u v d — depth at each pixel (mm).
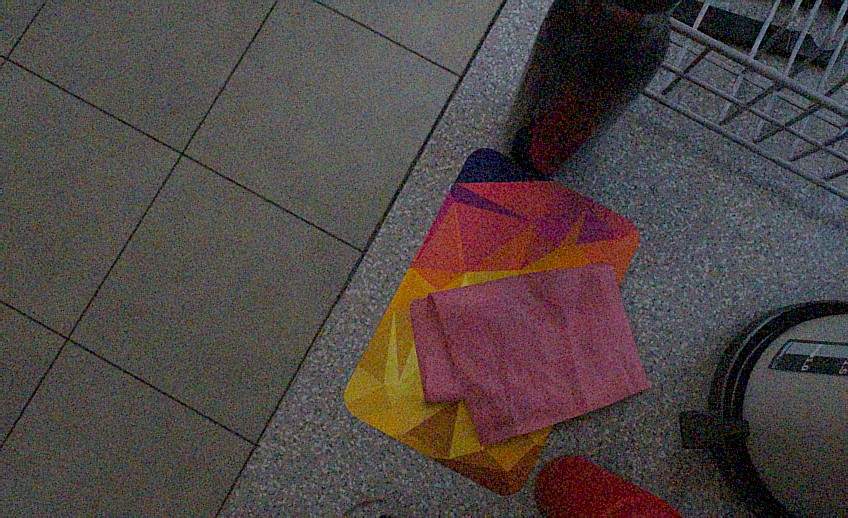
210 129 1470
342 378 513
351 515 498
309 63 1499
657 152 547
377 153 1473
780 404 445
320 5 1521
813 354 437
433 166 540
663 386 519
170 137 1464
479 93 551
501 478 504
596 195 540
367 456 505
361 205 1454
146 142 1461
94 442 1364
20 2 1501
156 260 1423
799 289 534
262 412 1382
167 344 1397
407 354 516
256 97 1484
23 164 1446
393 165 1470
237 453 1369
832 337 439
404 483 502
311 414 508
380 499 500
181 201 1444
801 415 424
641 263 533
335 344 516
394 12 1524
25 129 1457
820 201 545
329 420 508
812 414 414
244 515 496
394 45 1512
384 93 1494
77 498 1347
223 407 1382
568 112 411
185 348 1397
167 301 1411
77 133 1460
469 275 527
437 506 501
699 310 529
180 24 1504
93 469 1356
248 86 1487
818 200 545
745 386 489
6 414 1367
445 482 503
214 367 1393
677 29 431
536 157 503
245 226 1440
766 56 563
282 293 1420
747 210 542
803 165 549
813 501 431
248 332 1406
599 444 511
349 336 518
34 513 1340
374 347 516
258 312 1413
